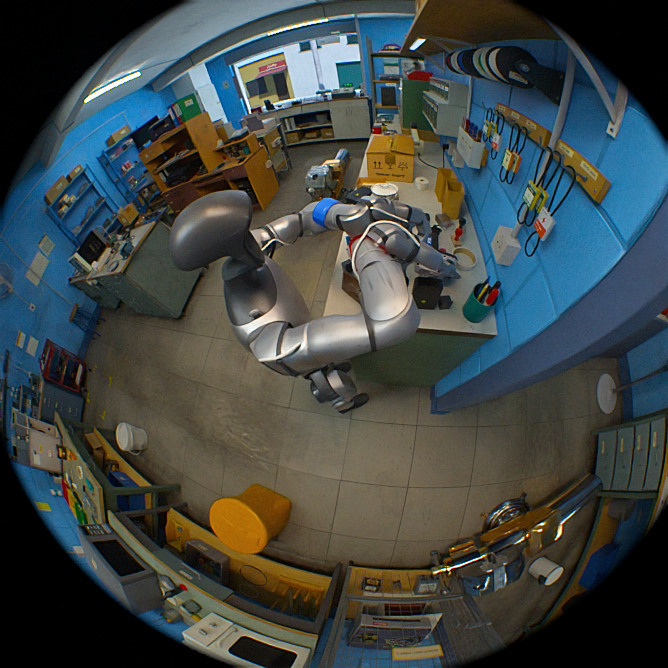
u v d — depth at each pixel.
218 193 0.235
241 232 0.246
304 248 1.987
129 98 1.025
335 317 0.305
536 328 0.369
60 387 1.104
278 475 1.177
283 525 0.931
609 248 0.155
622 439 0.548
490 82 0.314
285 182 2.673
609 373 1.079
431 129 1.105
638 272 0.107
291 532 0.981
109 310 2.140
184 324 1.781
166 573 0.279
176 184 1.924
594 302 0.205
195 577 0.347
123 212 1.142
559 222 0.268
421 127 1.110
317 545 0.930
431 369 0.966
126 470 0.894
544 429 1.067
